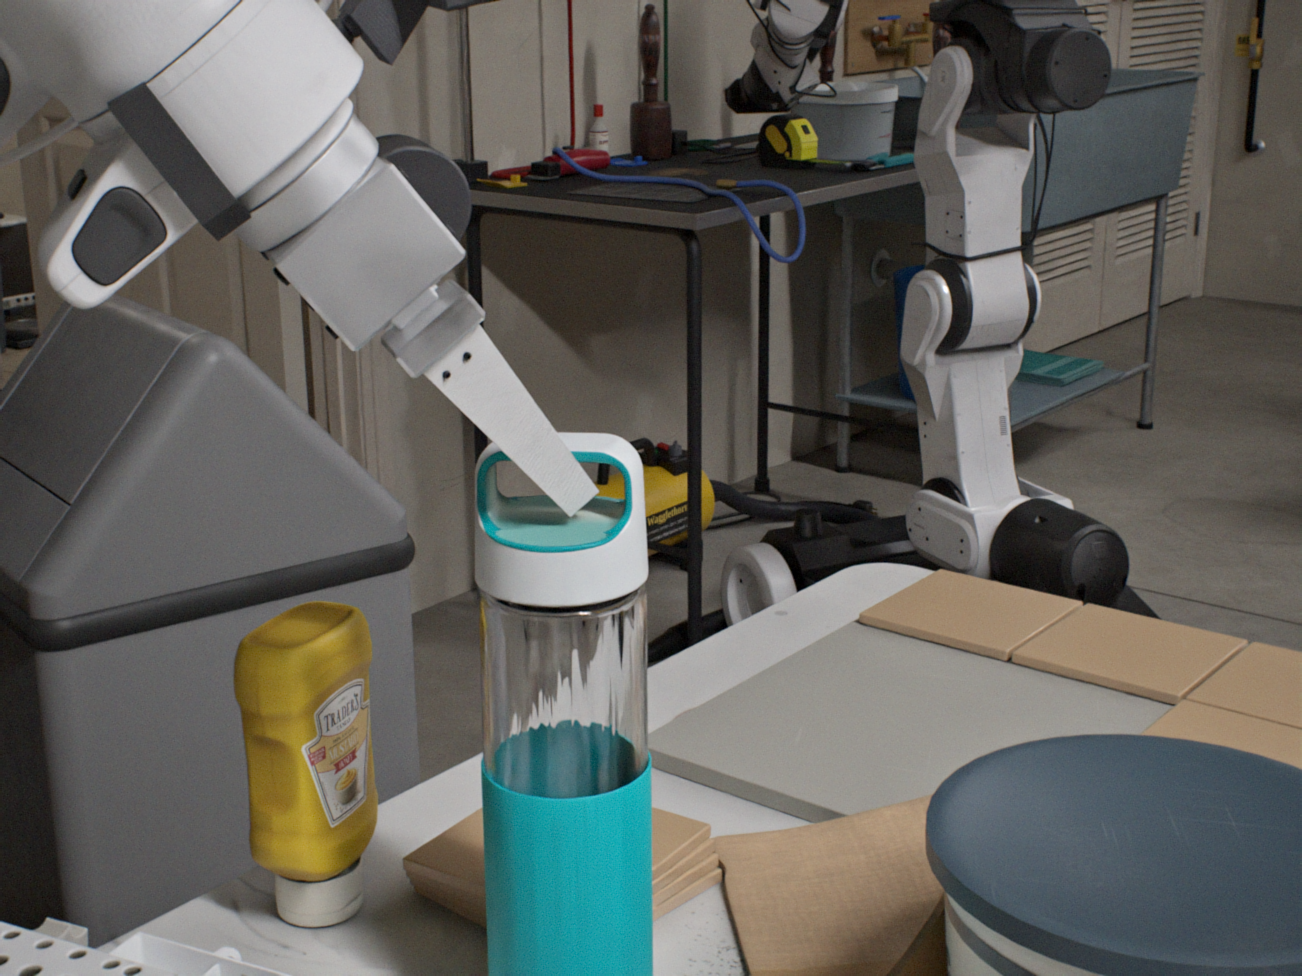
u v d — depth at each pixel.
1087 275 5.324
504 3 3.190
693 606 2.980
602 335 3.572
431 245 0.624
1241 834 0.696
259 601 1.654
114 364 1.665
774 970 0.801
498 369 0.641
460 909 0.856
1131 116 3.932
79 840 1.609
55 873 1.637
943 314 2.723
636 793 0.717
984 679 1.092
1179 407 4.634
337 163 0.611
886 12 4.167
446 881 0.843
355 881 0.852
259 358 3.151
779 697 1.069
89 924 1.634
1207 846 0.687
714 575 3.458
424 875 0.850
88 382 1.681
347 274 0.618
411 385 3.174
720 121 3.757
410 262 0.624
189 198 0.583
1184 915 0.640
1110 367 5.063
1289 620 3.208
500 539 0.679
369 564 1.713
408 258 0.623
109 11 0.562
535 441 0.662
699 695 1.102
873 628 1.173
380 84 2.993
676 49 3.598
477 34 3.151
